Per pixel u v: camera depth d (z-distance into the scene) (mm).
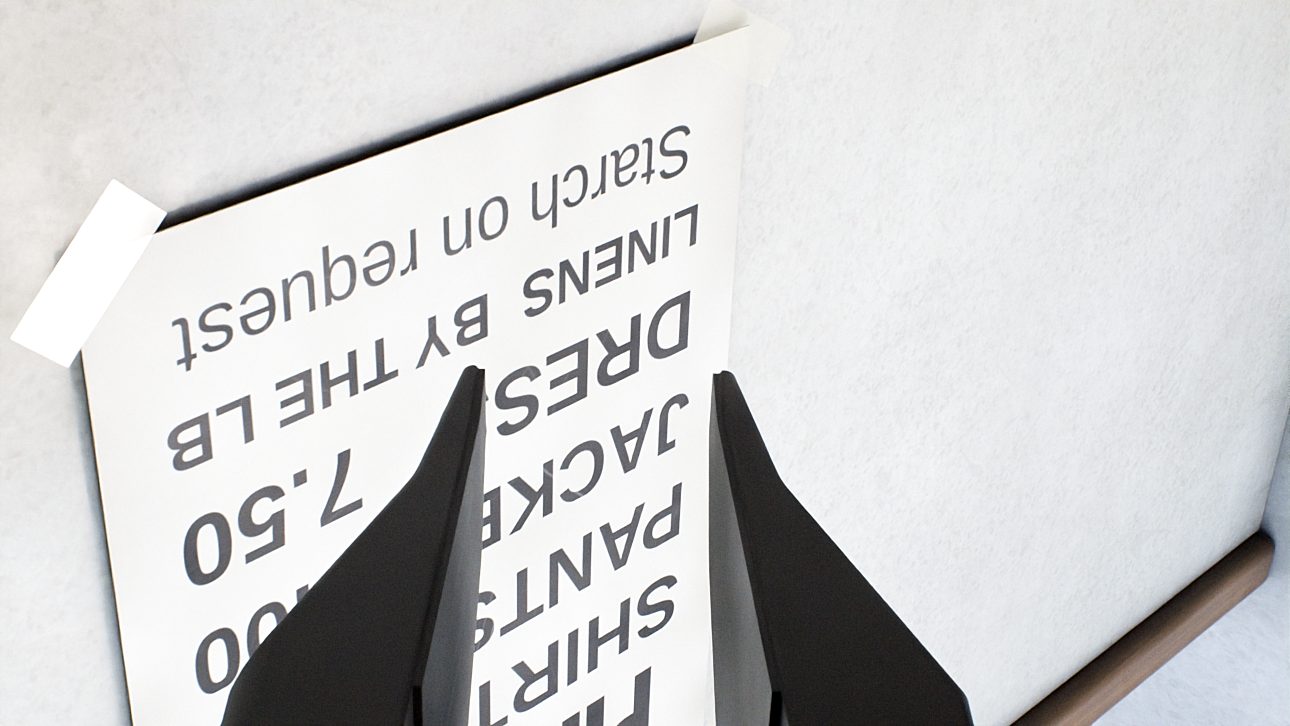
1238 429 952
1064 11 671
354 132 456
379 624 221
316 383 475
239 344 452
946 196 663
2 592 435
